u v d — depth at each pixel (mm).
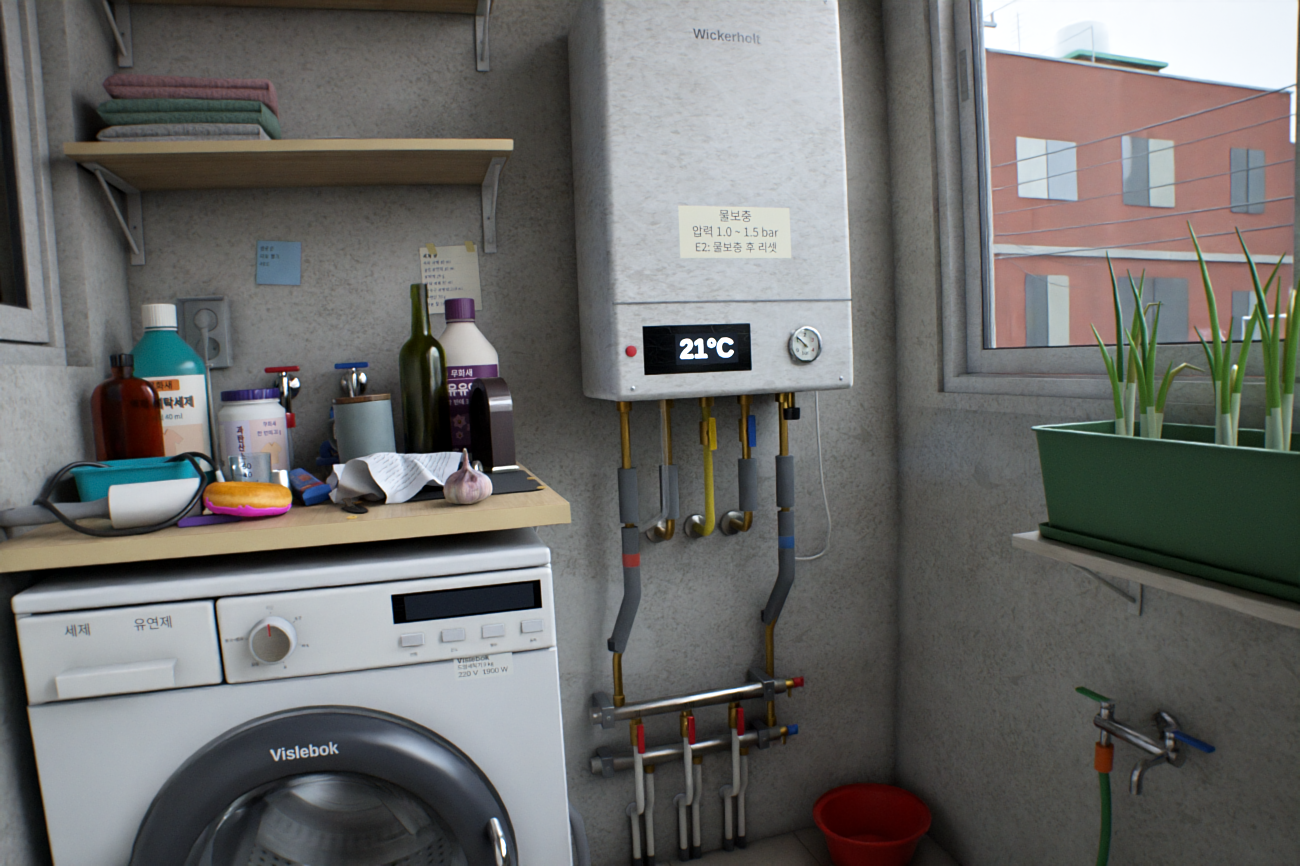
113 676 827
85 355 1165
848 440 1772
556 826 1022
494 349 1394
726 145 1353
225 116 1180
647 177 1320
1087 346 1324
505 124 1506
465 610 957
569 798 1663
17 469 916
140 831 879
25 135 1074
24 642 821
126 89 1137
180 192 1355
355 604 921
